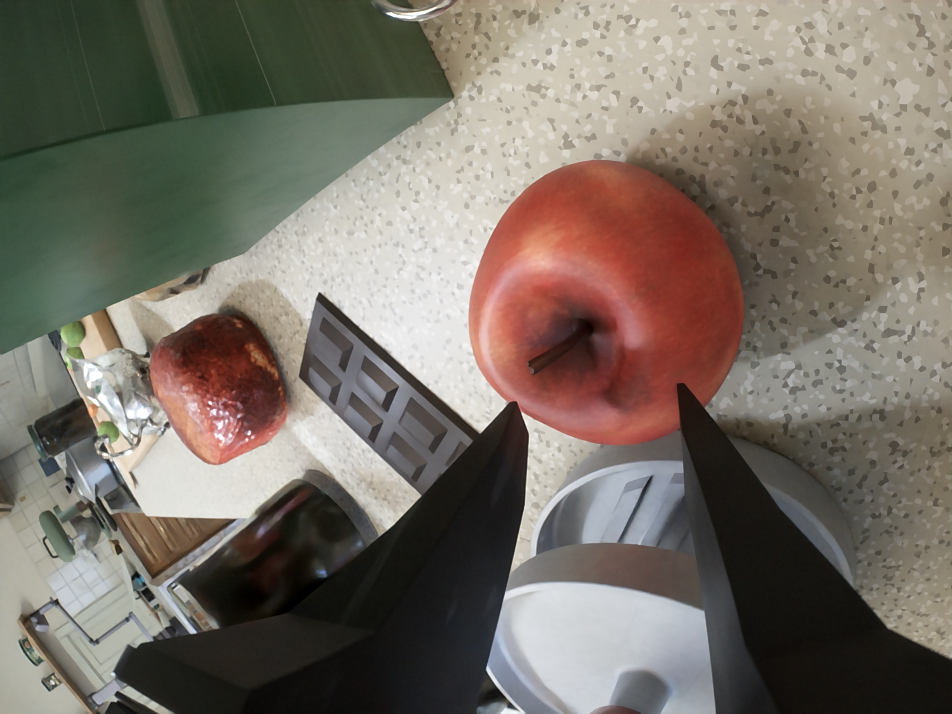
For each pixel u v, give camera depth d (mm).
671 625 121
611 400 106
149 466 688
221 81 93
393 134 173
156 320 403
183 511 663
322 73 115
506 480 93
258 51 101
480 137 159
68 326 515
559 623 149
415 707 65
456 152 167
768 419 141
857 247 105
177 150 99
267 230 240
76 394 963
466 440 221
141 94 79
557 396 115
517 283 108
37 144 63
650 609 123
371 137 165
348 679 54
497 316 114
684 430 77
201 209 152
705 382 102
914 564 122
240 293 290
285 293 261
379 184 193
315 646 54
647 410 103
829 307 117
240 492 445
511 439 97
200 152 108
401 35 142
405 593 65
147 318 418
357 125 146
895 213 95
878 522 127
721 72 108
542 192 106
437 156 172
